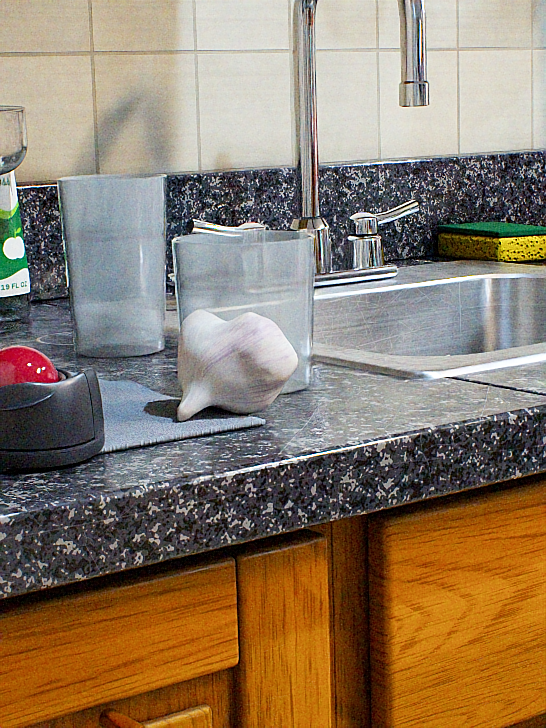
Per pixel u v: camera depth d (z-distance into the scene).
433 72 1.613
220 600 0.771
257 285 1.334
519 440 0.853
